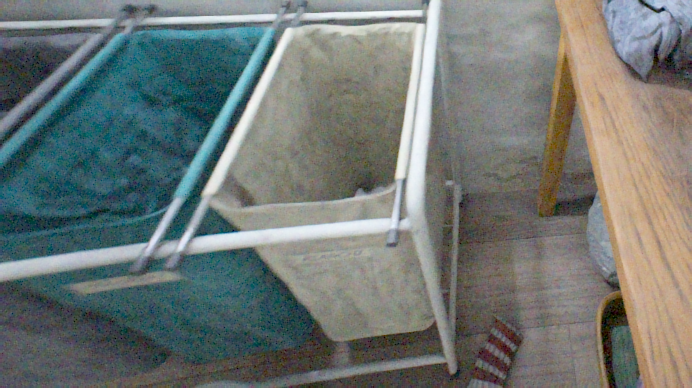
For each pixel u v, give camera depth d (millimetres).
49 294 562
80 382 780
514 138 1119
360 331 820
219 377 962
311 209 513
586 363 1000
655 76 553
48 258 458
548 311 1070
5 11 723
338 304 729
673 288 369
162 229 469
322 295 694
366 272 646
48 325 636
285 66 689
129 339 749
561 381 974
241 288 644
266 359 984
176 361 982
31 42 693
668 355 335
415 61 664
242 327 736
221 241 470
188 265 561
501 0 812
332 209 517
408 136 563
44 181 574
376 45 771
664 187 438
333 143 894
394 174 1060
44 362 705
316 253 581
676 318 353
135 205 703
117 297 594
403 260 635
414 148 514
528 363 994
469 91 977
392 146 977
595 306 1084
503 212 1248
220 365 977
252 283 656
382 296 727
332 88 830
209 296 639
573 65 570
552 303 1083
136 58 706
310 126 781
